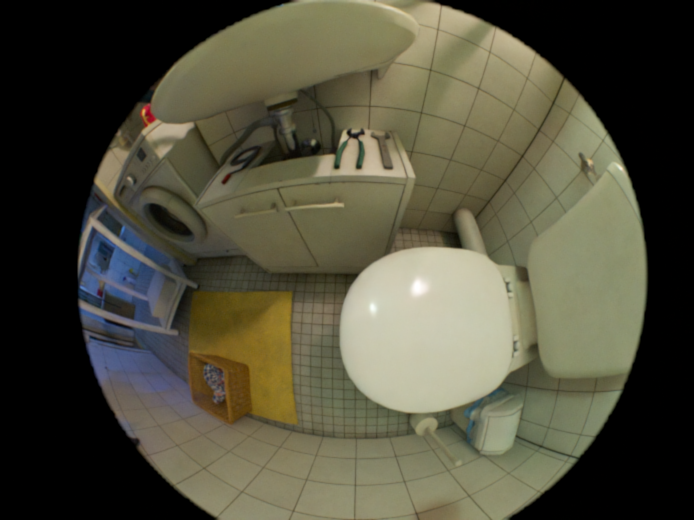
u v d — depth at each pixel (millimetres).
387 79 193
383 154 279
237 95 75
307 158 284
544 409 152
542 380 223
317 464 275
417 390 220
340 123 335
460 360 233
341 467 275
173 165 169
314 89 216
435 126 317
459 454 256
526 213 365
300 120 307
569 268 147
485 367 225
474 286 284
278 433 419
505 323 255
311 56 51
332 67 83
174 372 459
